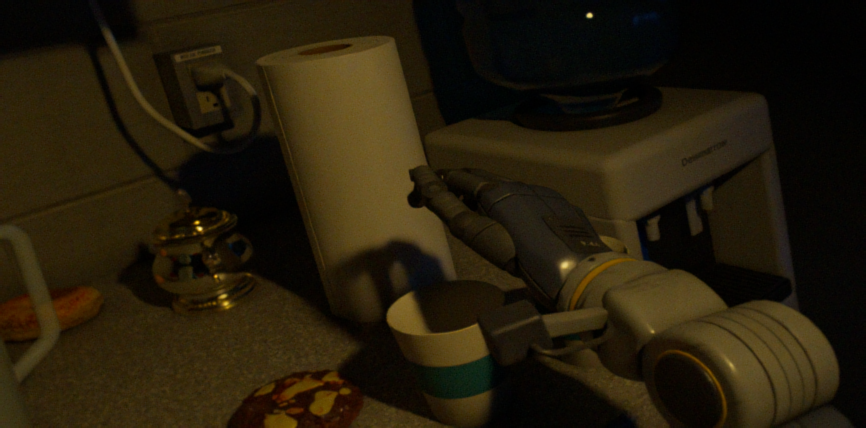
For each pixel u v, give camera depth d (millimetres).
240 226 1034
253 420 576
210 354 713
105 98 930
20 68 875
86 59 916
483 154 1034
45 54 889
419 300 596
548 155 956
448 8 1238
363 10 1141
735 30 1264
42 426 638
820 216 1267
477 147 1042
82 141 916
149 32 962
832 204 1245
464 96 1263
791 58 1213
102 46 926
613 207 905
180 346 736
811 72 1198
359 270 716
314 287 820
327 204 704
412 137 727
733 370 368
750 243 1150
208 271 780
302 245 938
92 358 738
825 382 391
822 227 1271
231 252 798
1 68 863
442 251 754
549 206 529
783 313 409
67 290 828
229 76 896
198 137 1000
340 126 684
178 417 622
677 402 389
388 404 599
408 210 719
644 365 410
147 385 676
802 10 1177
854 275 1259
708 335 385
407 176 717
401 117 714
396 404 598
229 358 701
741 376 367
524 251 492
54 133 898
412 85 1199
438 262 746
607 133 989
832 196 1241
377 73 693
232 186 1030
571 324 411
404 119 718
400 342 548
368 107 689
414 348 539
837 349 1325
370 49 688
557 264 477
